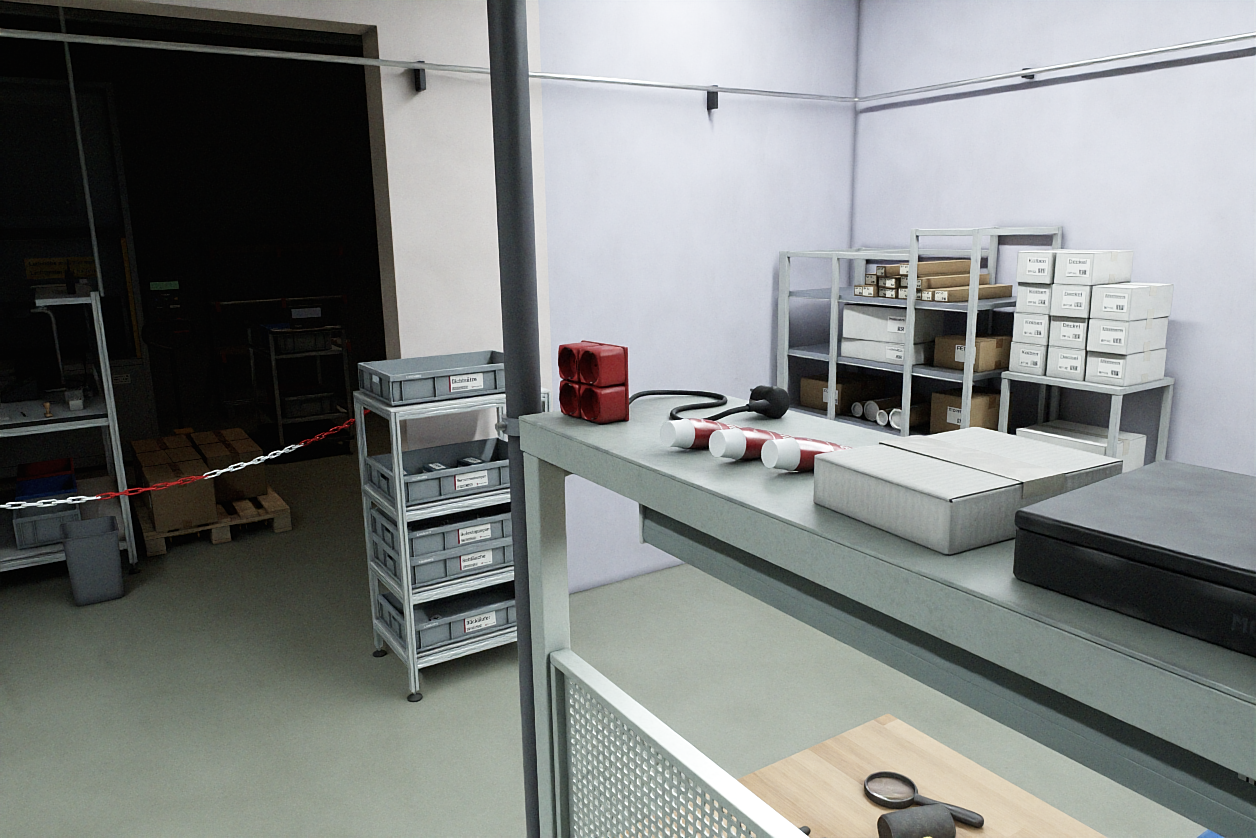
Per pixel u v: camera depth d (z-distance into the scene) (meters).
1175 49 3.506
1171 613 0.524
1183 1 3.523
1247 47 3.361
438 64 3.629
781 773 1.521
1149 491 0.630
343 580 4.733
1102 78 3.825
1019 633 0.565
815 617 0.807
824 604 0.798
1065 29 3.931
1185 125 3.575
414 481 3.416
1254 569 0.489
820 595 0.802
